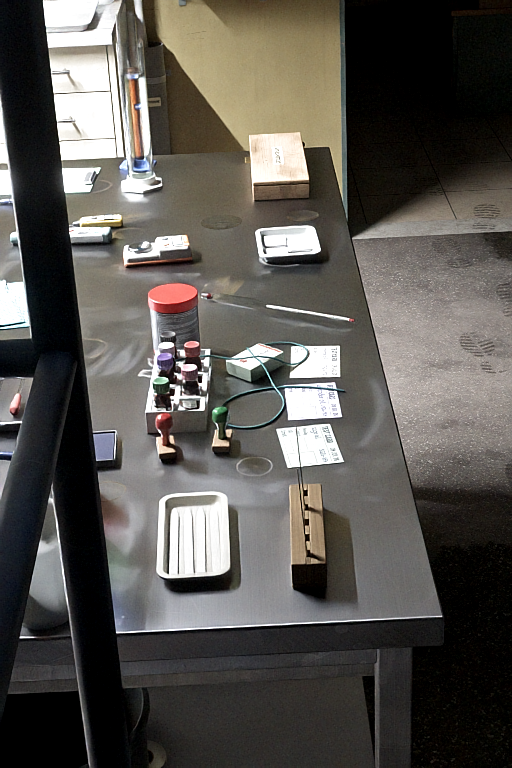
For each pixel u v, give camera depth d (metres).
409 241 4.722
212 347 2.069
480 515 3.150
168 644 1.452
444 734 2.499
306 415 1.859
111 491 1.706
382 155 5.601
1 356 0.652
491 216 4.906
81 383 0.662
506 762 2.427
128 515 1.654
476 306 4.205
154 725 2.235
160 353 1.917
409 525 1.606
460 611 2.828
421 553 1.553
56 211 0.618
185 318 2.006
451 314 4.160
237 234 2.496
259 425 1.836
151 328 2.141
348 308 2.176
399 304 4.245
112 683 0.746
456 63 5.986
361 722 2.219
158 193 2.723
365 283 4.407
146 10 4.379
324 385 1.937
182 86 4.498
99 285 2.308
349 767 2.128
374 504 1.651
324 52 4.457
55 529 1.411
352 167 5.479
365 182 5.306
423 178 5.317
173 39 4.425
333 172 2.791
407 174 5.369
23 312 2.216
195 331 2.031
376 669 1.532
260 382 1.956
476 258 4.555
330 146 4.606
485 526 3.108
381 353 3.939
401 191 5.192
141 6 4.302
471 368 3.827
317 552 1.505
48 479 0.553
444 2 6.036
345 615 1.456
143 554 1.577
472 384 3.739
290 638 1.452
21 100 0.590
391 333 4.058
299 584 1.501
